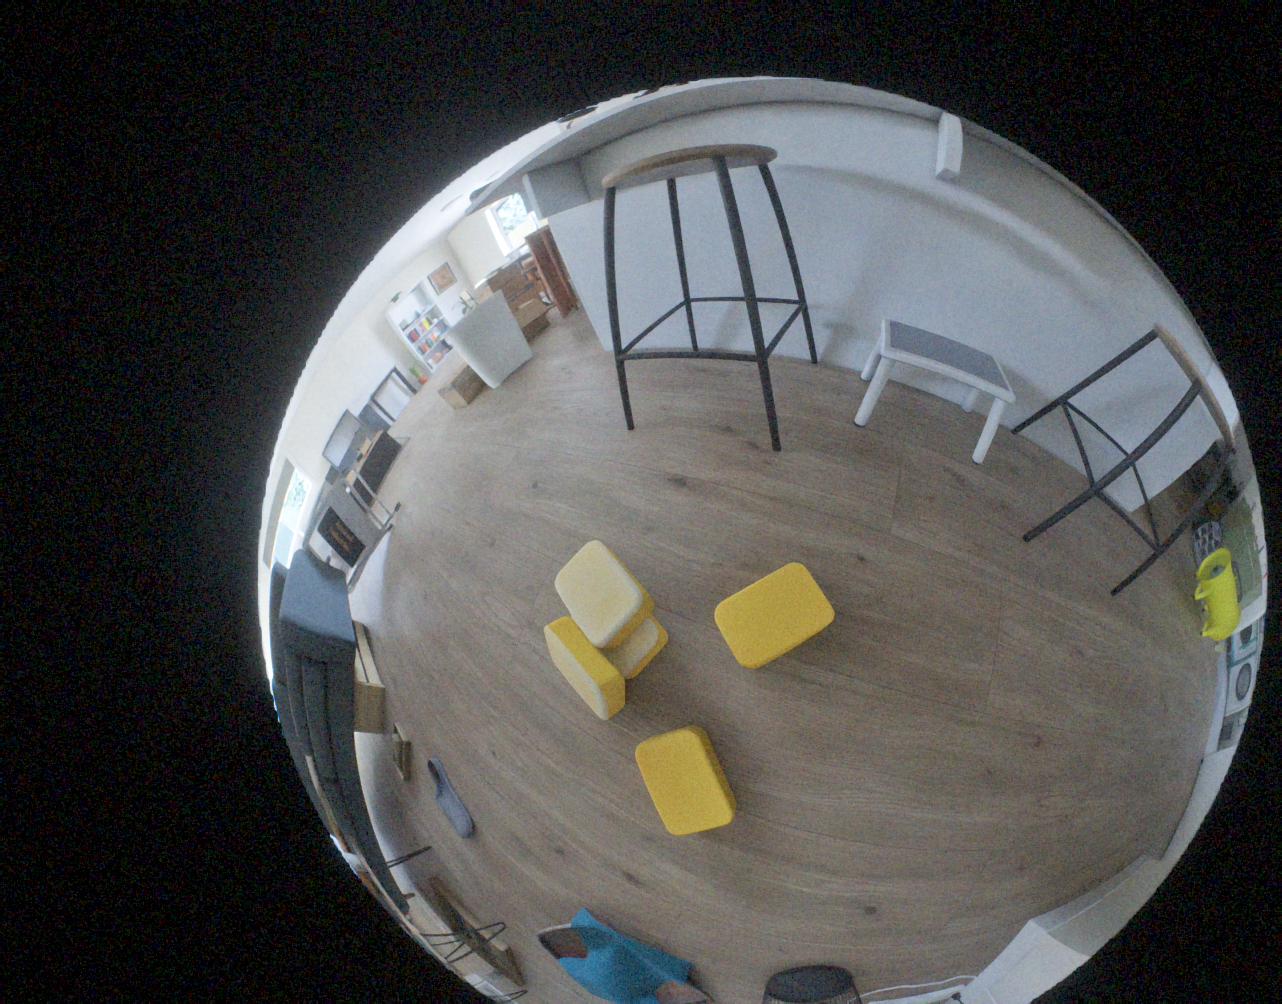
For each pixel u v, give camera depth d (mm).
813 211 323
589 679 379
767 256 479
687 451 666
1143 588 462
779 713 468
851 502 594
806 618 466
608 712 419
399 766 356
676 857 377
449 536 659
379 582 646
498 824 370
